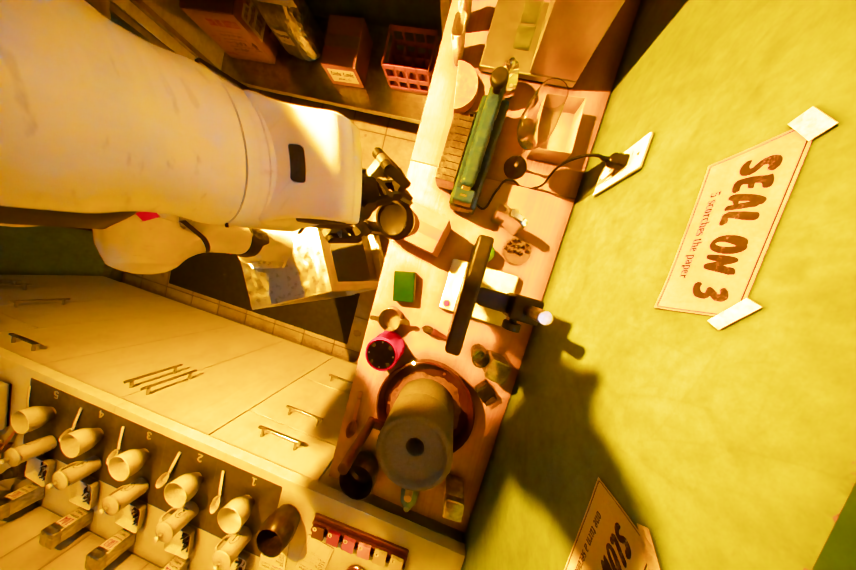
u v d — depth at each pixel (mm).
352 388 664
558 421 376
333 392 1122
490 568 455
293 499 653
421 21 1172
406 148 1446
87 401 736
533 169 565
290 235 751
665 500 197
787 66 200
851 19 169
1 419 769
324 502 640
